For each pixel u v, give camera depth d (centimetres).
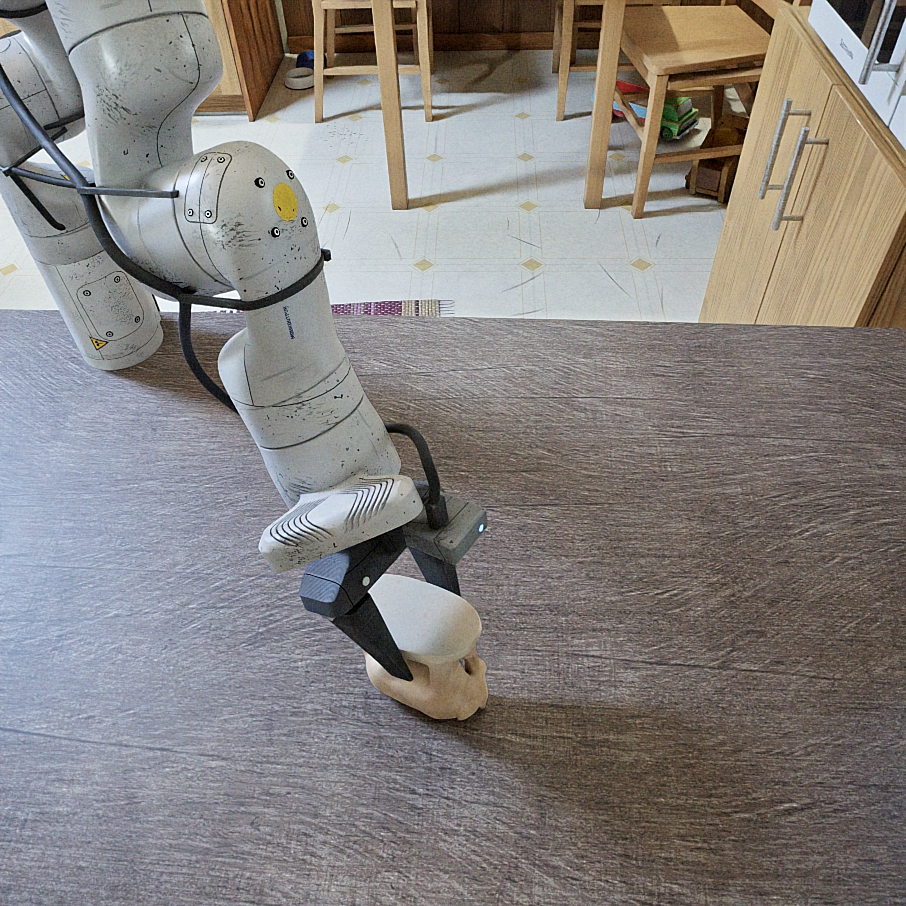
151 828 52.9
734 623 62.3
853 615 62.4
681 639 61.5
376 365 84.0
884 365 82.0
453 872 50.7
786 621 62.3
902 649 60.3
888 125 96.5
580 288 207.5
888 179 93.5
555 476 73.0
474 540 43.9
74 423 79.3
